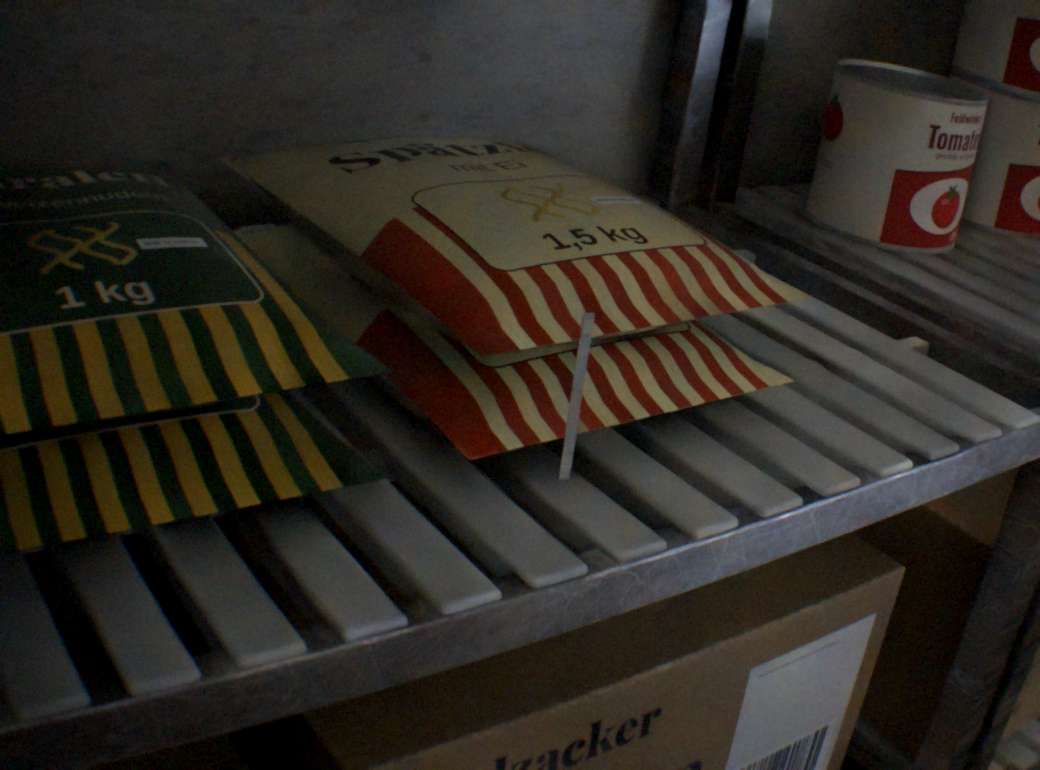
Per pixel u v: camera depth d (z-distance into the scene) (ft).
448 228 2.181
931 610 3.692
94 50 2.562
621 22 3.629
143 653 1.433
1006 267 3.896
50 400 1.454
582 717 2.379
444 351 2.173
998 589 3.073
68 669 1.357
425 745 2.122
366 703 2.194
